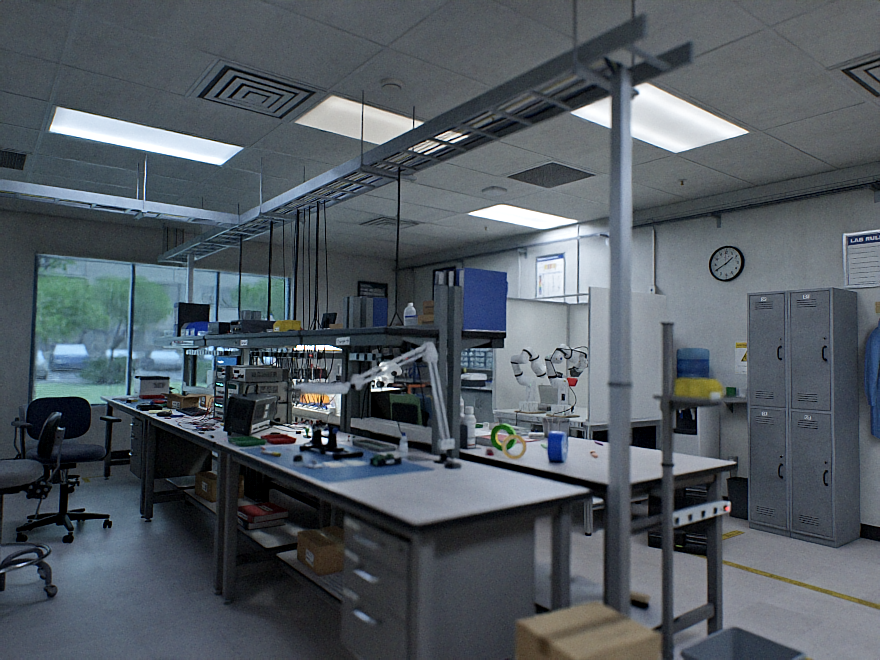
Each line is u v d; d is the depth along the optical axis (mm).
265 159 4672
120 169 4981
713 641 2459
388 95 3476
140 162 4798
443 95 3463
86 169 5010
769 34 2756
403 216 6534
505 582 2043
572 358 4761
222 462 3235
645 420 4798
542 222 6700
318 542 3040
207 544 4050
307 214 4639
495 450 3035
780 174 4835
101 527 4395
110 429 4448
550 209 6114
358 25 2738
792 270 4917
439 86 3348
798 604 3217
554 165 4658
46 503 5047
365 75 3230
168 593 3225
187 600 3139
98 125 4008
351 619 2056
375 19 2686
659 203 5805
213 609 3035
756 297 4675
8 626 2813
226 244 5923
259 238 7947
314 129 4006
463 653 1927
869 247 4493
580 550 4054
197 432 3518
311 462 2610
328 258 8836
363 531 2018
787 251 4953
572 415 4704
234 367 4060
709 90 3342
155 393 6032
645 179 5031
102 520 4575
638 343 4760
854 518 4390
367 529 1998
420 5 2573
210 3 2584
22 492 5416
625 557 2124
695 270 5584
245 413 3373
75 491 5487
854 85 3235
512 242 7526
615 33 2068
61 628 2802
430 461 2694
